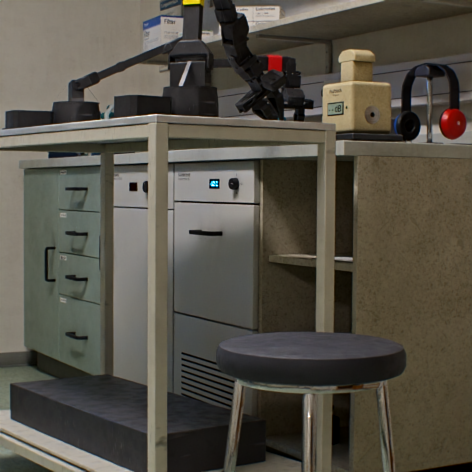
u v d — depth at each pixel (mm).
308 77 3686
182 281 3359
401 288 2643
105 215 3300
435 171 2678
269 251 2981
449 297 2712
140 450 2449
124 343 3766
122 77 5036
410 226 2648
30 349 4879
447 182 2696
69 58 4915
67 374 4451
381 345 1907
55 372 4581
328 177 2477
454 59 3020
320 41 3644
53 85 4885
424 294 2676
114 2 5003
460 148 2712
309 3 3788
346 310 3103
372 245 2599
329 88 2758
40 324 4555
